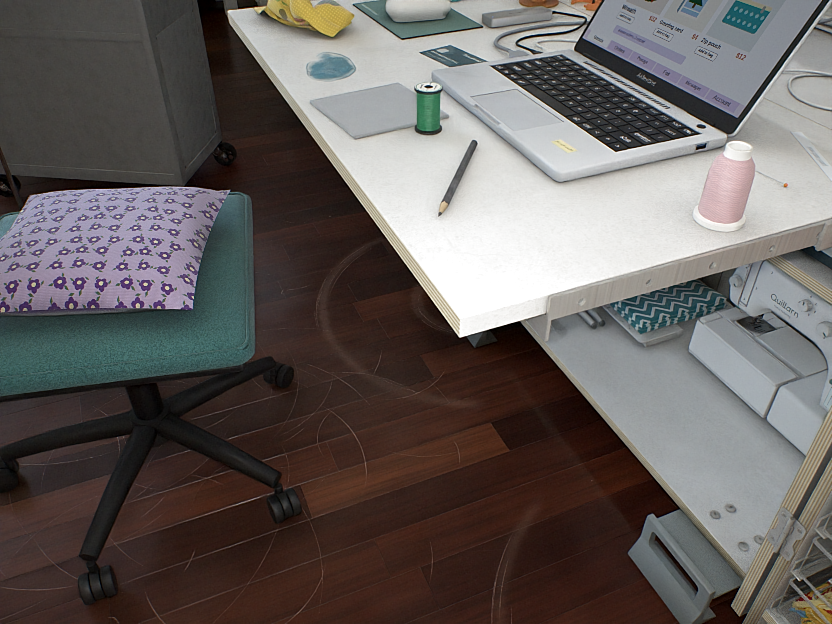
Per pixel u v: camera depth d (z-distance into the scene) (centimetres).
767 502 118.9
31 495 133.2
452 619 113.9
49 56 191.6
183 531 126.9
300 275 188.9
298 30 107.5
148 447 127.8
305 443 143.0
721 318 142.1
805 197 66.9
